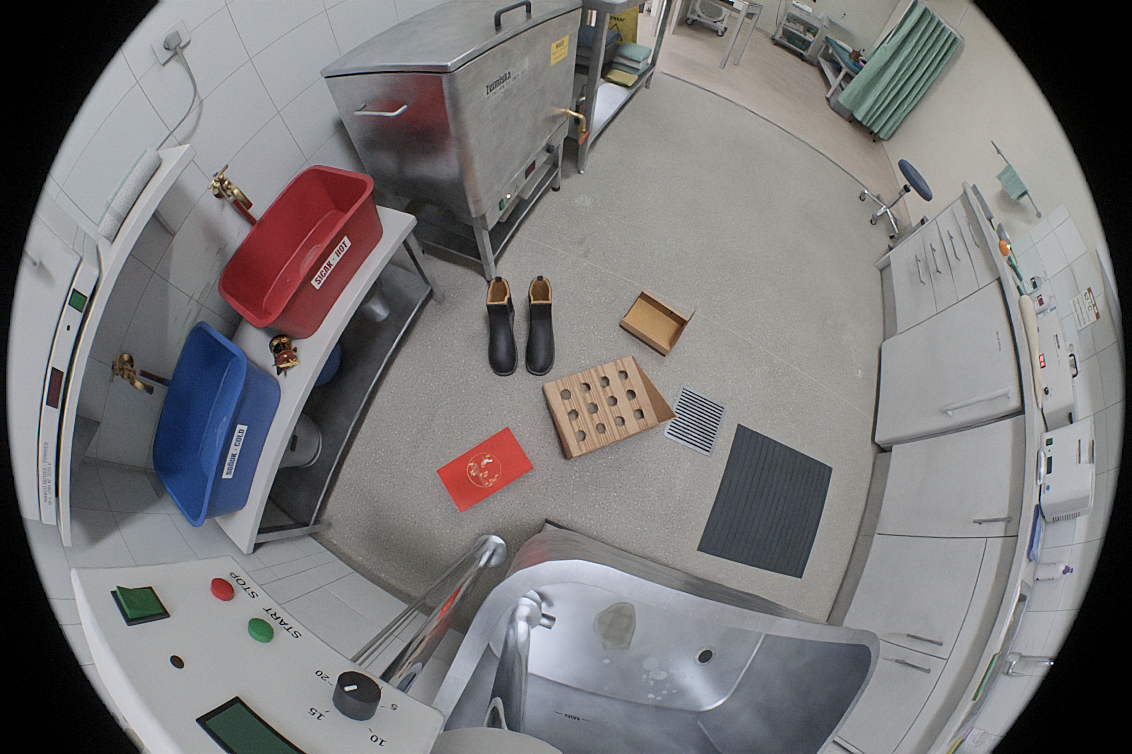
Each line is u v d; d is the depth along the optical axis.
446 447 1.091
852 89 1.603
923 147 1.300
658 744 0.473
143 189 0.163
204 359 0.561
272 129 0.486
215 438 0.600
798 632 0.369
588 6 0.622
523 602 0.638
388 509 1.024
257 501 0.584
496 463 1.000
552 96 0.798
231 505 0.513
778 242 1.411
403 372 1.142
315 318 0.664
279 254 0.692
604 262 1.296
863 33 1.586
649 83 1.646
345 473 1.040
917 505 0.777
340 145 0.742
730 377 1.213
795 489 1.117
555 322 1.220
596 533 1.054
